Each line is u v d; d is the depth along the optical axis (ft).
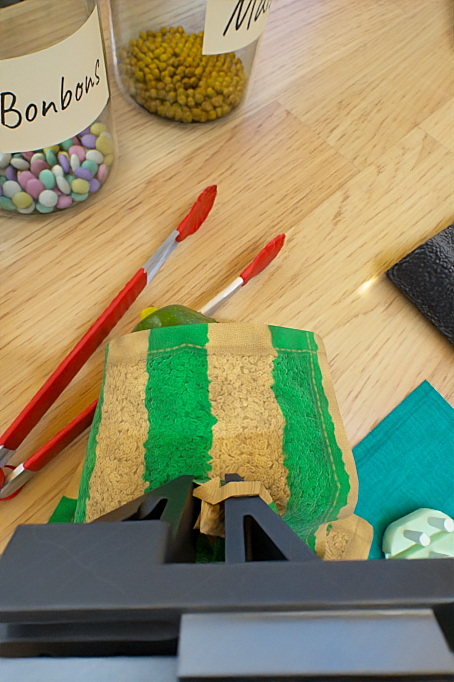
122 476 0.423
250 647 0.183
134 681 0.189
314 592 0.196
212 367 0.419
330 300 0.776
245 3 0.671
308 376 0.457
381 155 0.944
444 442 0.700
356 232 0.847
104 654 0.221
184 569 0.212
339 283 0.793
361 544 0.604
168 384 0.422
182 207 0.804
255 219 0.820
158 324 0.481
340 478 0.419
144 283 0.679
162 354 0.439
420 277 0.744
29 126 0.554
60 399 0.633
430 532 0.608
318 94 0.990
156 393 0.426
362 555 0.599
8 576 0.215
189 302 0.729
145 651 0.219
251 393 0.412
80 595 0.203
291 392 0.435
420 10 1.197
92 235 0.750
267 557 0.336
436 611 0.193
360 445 0.675
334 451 0.427
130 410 0.437
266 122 0.928
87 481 0.449
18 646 0.218
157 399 0.423
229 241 0.791
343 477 0.420
